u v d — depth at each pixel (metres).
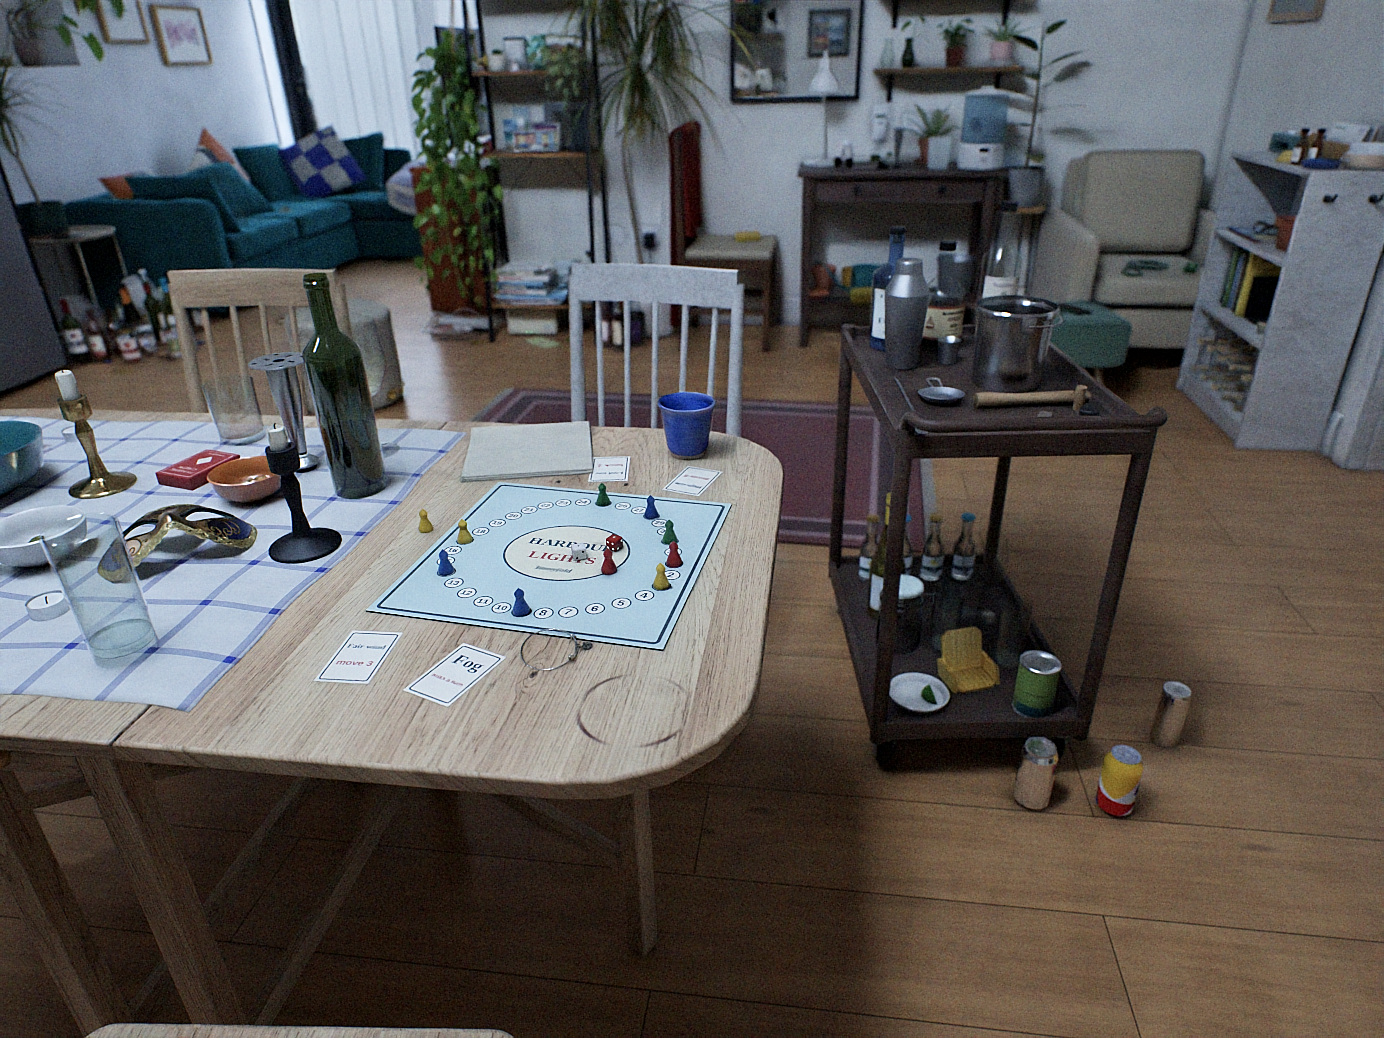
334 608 1.001
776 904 1.521
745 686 0.866
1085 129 4.147
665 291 1.932
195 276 1.962
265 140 6.684
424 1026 1.341
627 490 1.258
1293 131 3.461
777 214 4.500
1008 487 2.939
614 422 3.512
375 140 6.458
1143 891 1.530
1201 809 1.691
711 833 1.662
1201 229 3.964
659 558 1.083
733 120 4.330
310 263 5.769
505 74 4.100
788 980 1.396
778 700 1.998
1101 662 1.640
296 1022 1.350
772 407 3.626
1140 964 1.409
